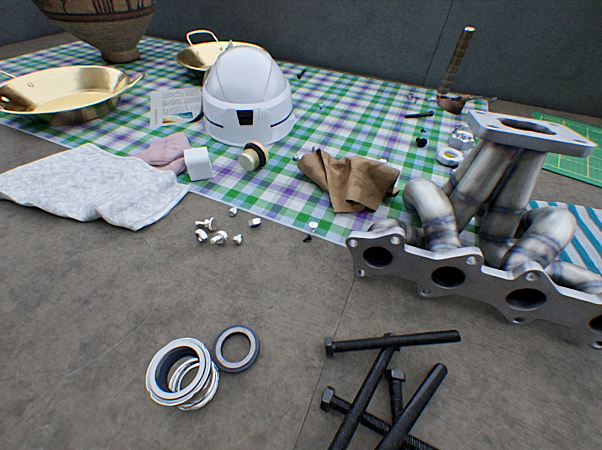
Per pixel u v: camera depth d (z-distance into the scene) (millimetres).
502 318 321
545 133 306
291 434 240
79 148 504
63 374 266
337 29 807
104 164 482
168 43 1024
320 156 496
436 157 536
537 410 259
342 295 334
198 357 235
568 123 668
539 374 280
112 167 467
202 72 725
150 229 397
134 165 469
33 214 410
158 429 240
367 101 724
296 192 462
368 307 325
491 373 279
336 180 452
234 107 502
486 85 751
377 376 252
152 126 597
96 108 580
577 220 431
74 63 849
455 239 313
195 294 329
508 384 273
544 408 260
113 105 625
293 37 872
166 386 224
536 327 314
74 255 362
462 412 256
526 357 291
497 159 304
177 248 375
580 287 294
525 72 699
